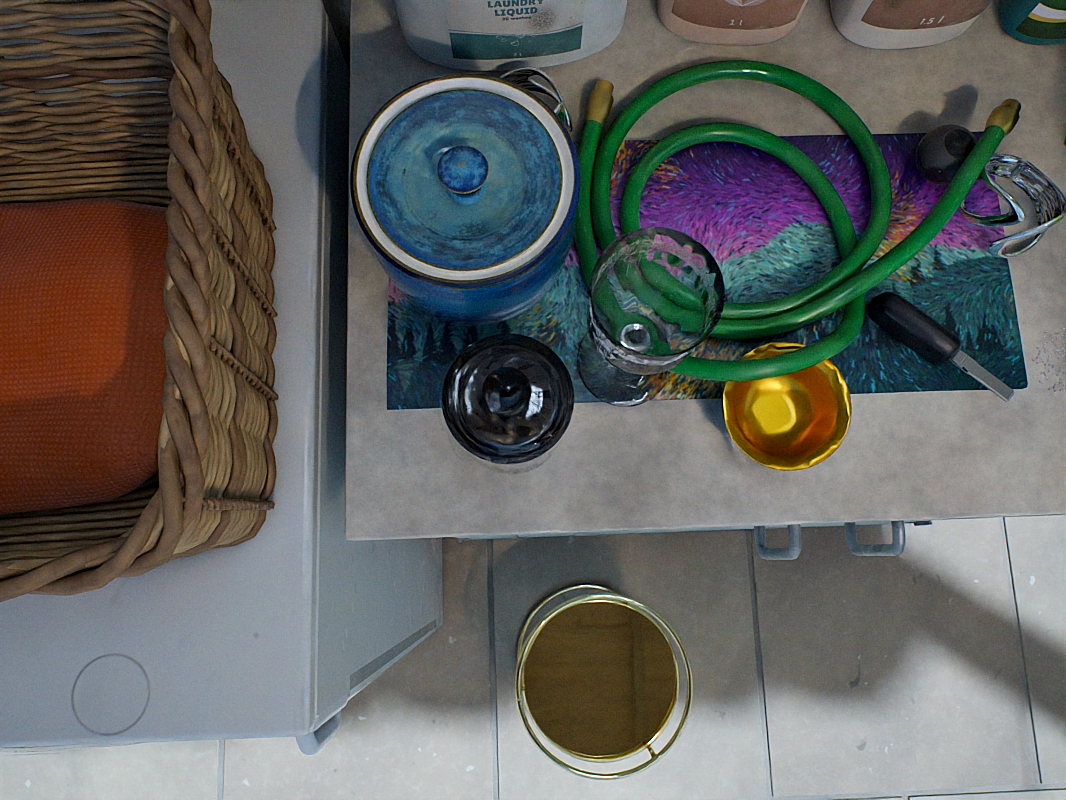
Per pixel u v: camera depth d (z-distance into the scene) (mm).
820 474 553
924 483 553
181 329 376
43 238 551
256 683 531
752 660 1357
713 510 547
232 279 471
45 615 538
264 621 539
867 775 1324
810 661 1357
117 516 543
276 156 603
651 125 601
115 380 505
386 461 551
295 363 573
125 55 489
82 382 509
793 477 552
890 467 554
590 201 588
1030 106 609
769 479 552
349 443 553
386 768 1316
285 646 536
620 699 1088
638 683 1092
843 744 1333
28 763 1310
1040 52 618
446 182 440
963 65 615
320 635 566
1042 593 1384
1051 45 619
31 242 551
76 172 590
